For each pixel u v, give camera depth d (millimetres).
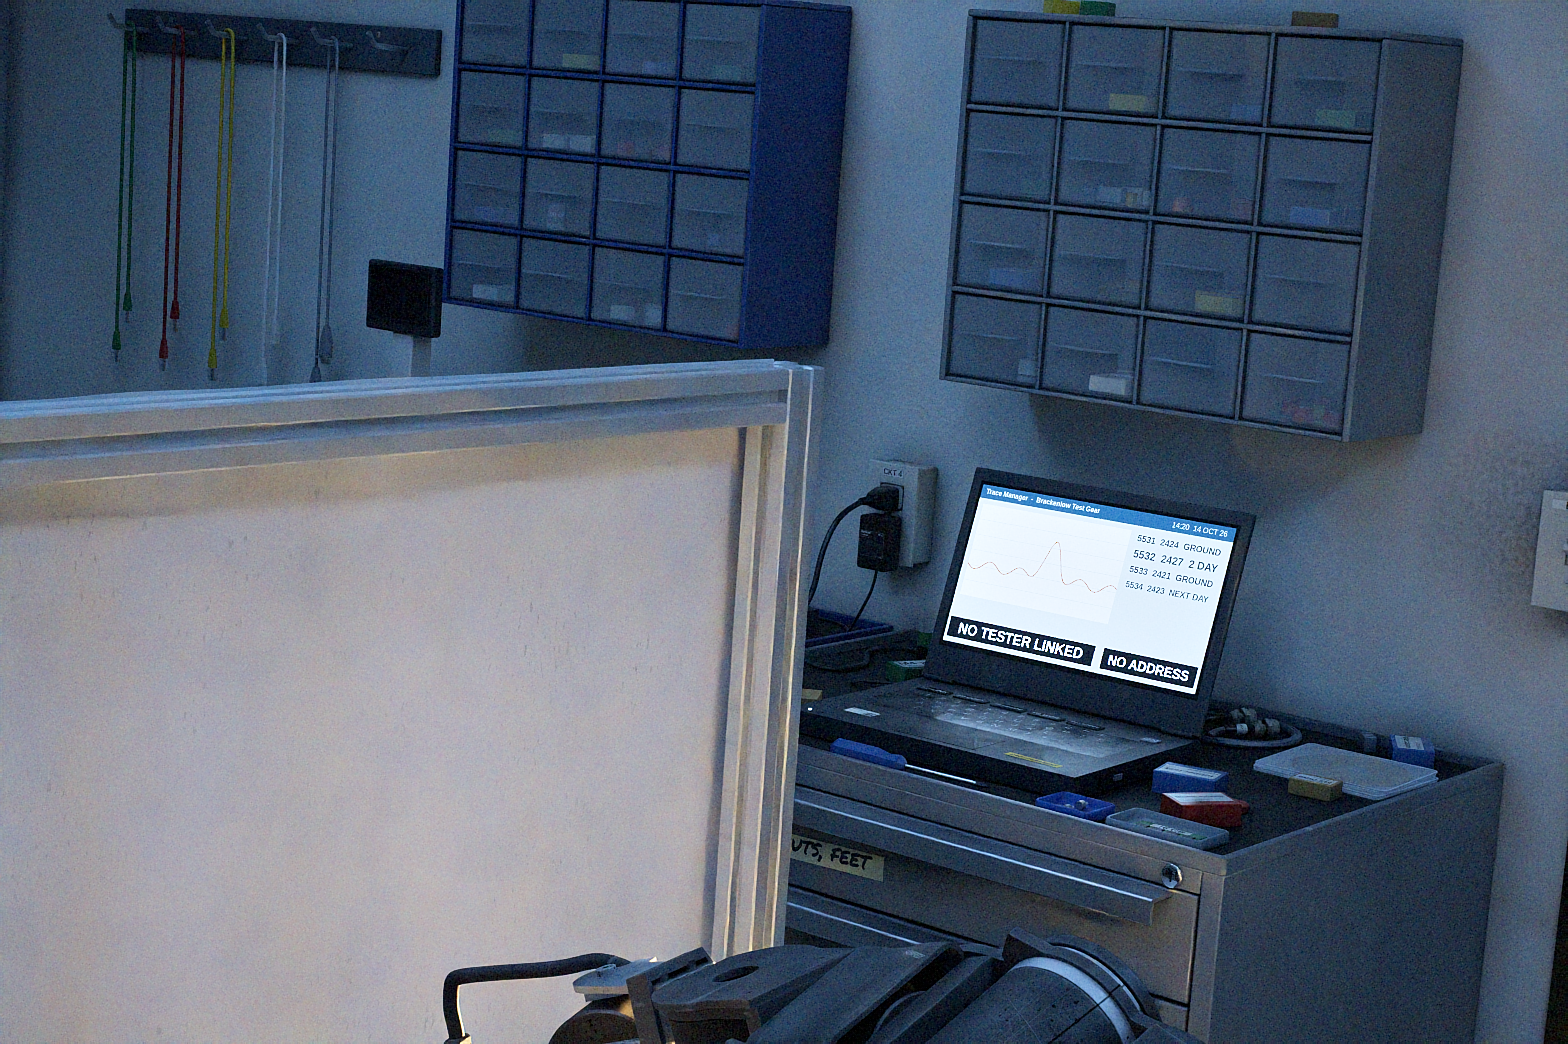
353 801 1858
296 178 3939
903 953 990
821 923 2669
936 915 2624
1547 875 2832
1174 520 2858
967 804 2590
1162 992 2472
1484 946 2883
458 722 1909
